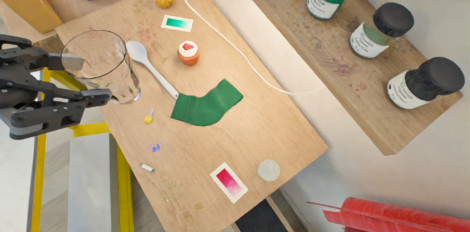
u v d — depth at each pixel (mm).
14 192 537
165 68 679
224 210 567
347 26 320
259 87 689
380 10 253
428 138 381
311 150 640
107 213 1048
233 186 587
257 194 587
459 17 264
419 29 306
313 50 300
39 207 566
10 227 514
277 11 316
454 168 371
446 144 360
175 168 588
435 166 399
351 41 299
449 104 293
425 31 301
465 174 360
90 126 1269
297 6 323
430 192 440
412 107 270
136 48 681
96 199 1062
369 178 584
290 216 1423
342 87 285
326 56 299
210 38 730
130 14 731
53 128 196
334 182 766
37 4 642
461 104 312
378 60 305
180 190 572
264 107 669
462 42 274
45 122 184
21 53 208
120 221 1131
